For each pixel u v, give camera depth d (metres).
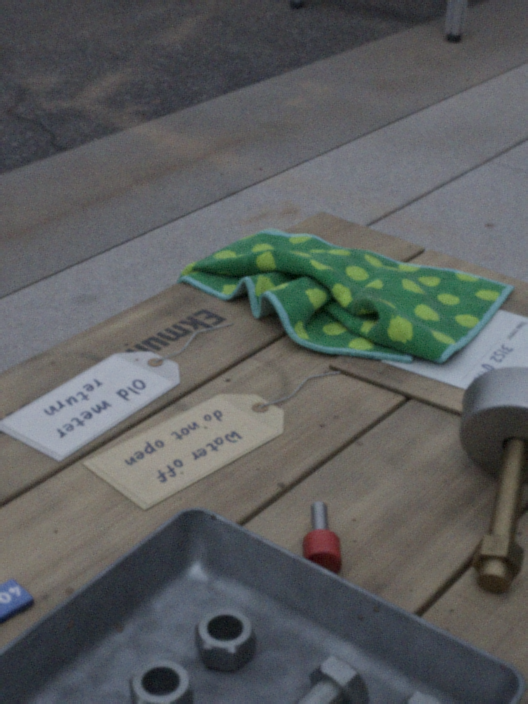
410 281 0.761
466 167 2.224
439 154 2.290
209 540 0.531
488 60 2.913
